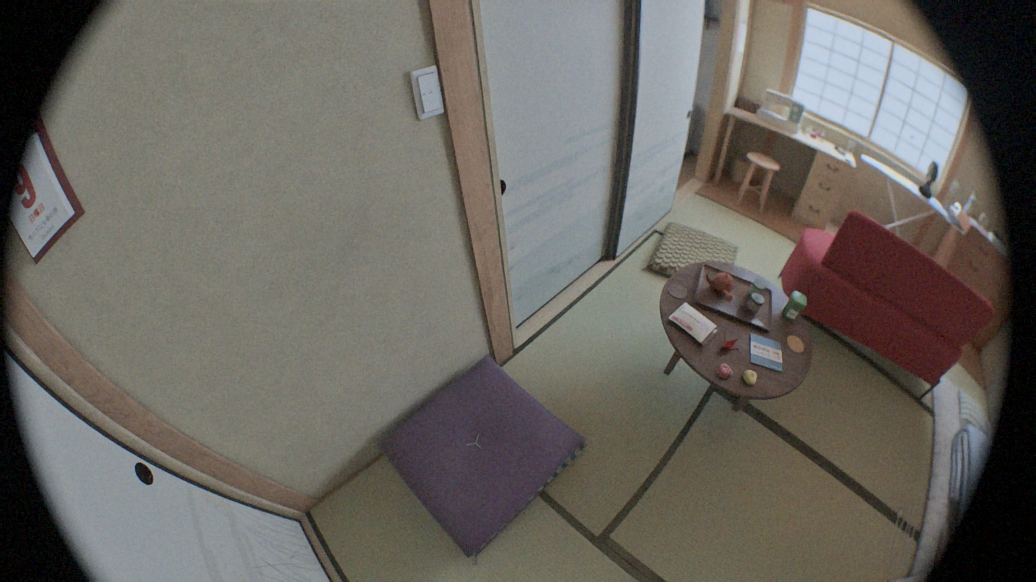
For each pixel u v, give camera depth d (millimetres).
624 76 1190
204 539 475
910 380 1026
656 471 1110
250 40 344
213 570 420
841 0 981
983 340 784
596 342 1574
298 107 482
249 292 590
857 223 929
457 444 1068
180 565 335
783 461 1010
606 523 1001
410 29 533
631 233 1960
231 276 543
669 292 1307
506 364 1535
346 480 1169
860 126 1562
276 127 473
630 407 1319
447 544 992
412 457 1039
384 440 1105
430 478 983
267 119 452
